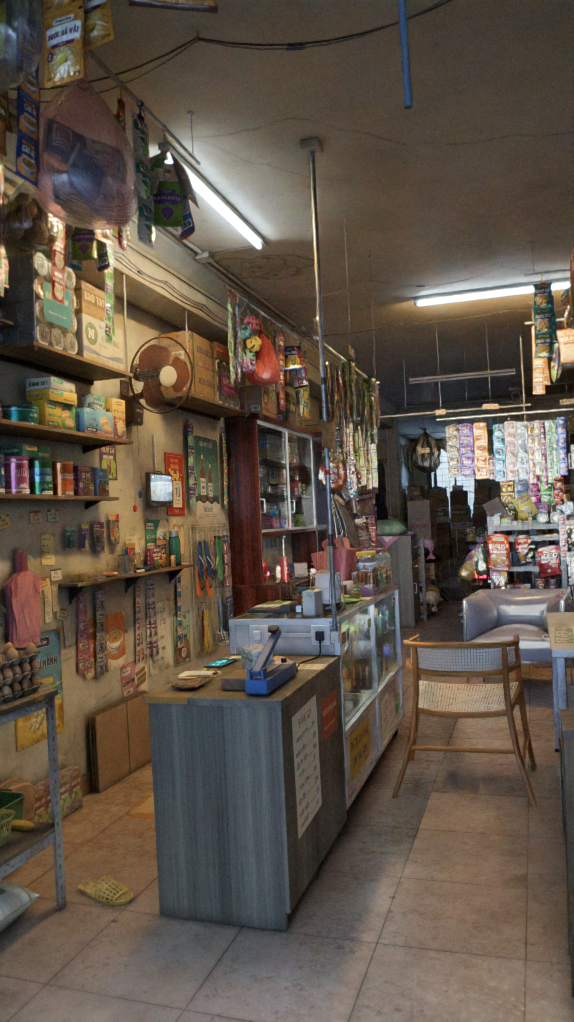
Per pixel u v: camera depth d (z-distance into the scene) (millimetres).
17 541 3382
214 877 2509
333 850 3024
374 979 2146
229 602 5591
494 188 3754
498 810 3344
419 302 5610
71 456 3819
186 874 2541
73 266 3220
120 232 2363
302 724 2649
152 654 4517
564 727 2045
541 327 4519
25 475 3252
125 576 4042
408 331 6690
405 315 6142
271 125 3056
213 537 5481
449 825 3211
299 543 7196
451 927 2403
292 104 2903
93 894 2684
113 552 4161
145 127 2527
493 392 10391
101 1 1316
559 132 3199
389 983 2123
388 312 6028
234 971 2218
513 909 2492
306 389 6370
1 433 3285
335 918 2498
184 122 2999
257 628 3292
